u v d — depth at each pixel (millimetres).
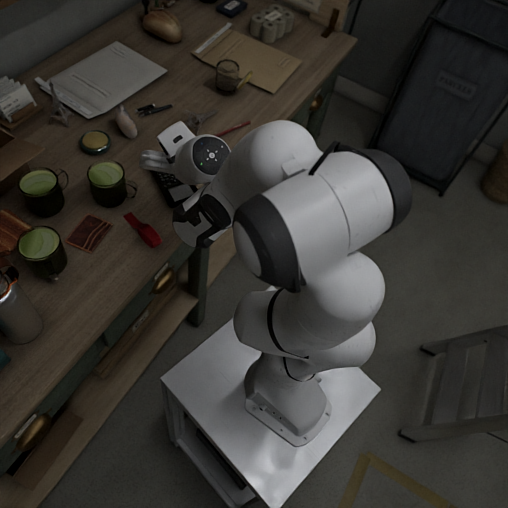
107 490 1587
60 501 1551
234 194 633
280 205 465
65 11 1421
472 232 2473
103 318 984
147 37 1560
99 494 1577
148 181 1211
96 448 1655
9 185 1126
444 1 2247
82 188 1169
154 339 1618
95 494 1575
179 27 1531
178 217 822
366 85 2861
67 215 1118
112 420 1714
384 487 1708
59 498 1555
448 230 2459
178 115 1366
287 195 470
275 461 980
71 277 1028
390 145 2564
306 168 512
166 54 1522
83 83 1358
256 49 1571
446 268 2315
